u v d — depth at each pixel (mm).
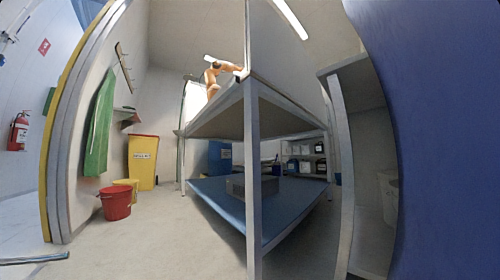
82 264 225
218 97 504
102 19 446
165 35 1471
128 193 755
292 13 1223
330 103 2237
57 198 295
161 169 2023
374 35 128
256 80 419
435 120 56
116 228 546
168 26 1331
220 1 1101
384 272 171
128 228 584
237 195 810
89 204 539
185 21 1312
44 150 278
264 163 2506
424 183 76
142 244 480
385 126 526
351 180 284
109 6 462
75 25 722
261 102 620
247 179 365
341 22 1244
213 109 646
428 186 69
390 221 343
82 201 468
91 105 558
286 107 594
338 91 326
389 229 323
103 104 633
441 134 50
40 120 619
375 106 546
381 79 173
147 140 1507
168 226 707
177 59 2046
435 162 59
